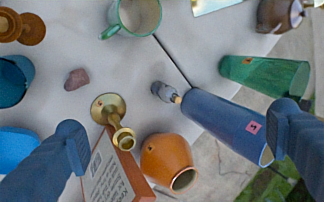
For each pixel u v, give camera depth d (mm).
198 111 420
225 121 349
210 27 454
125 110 408
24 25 238
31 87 298
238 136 318
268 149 345
